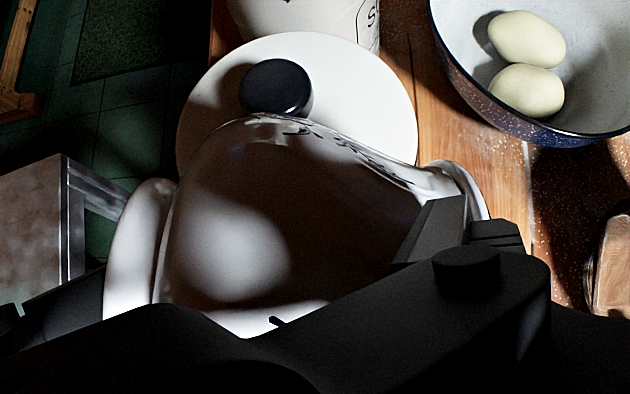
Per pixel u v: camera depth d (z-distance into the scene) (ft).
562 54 0.560
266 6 0.644
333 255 0.201
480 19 0.711
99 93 5.173
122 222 0.303
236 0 0.680
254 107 0.442
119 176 4.894
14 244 1.691
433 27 0.618
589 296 0.606
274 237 0.205
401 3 0.863
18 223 1.689
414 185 0.225
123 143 4.903
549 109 0.597
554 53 0.566
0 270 1.724
